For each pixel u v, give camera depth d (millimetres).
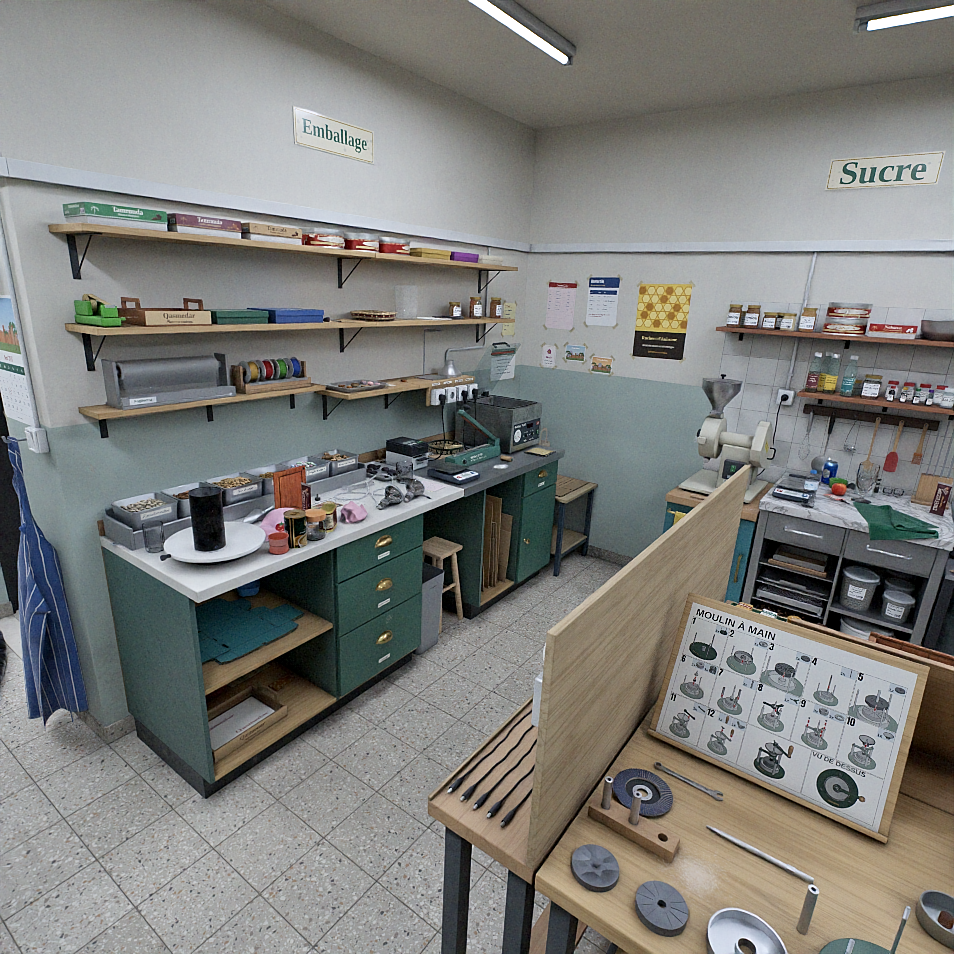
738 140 3197
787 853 1068
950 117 2690
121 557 2122
